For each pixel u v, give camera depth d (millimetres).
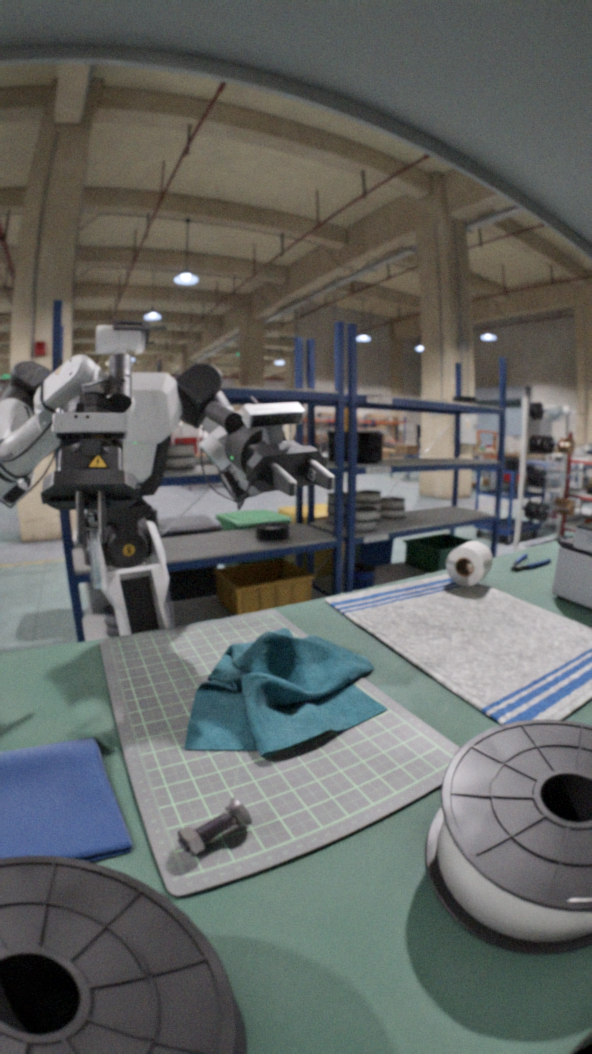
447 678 503
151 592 1039
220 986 120
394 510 3013
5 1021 73
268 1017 133
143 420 920
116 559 1012
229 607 2456
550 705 419
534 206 278
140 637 628
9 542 4599
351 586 2578
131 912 161
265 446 634
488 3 83
